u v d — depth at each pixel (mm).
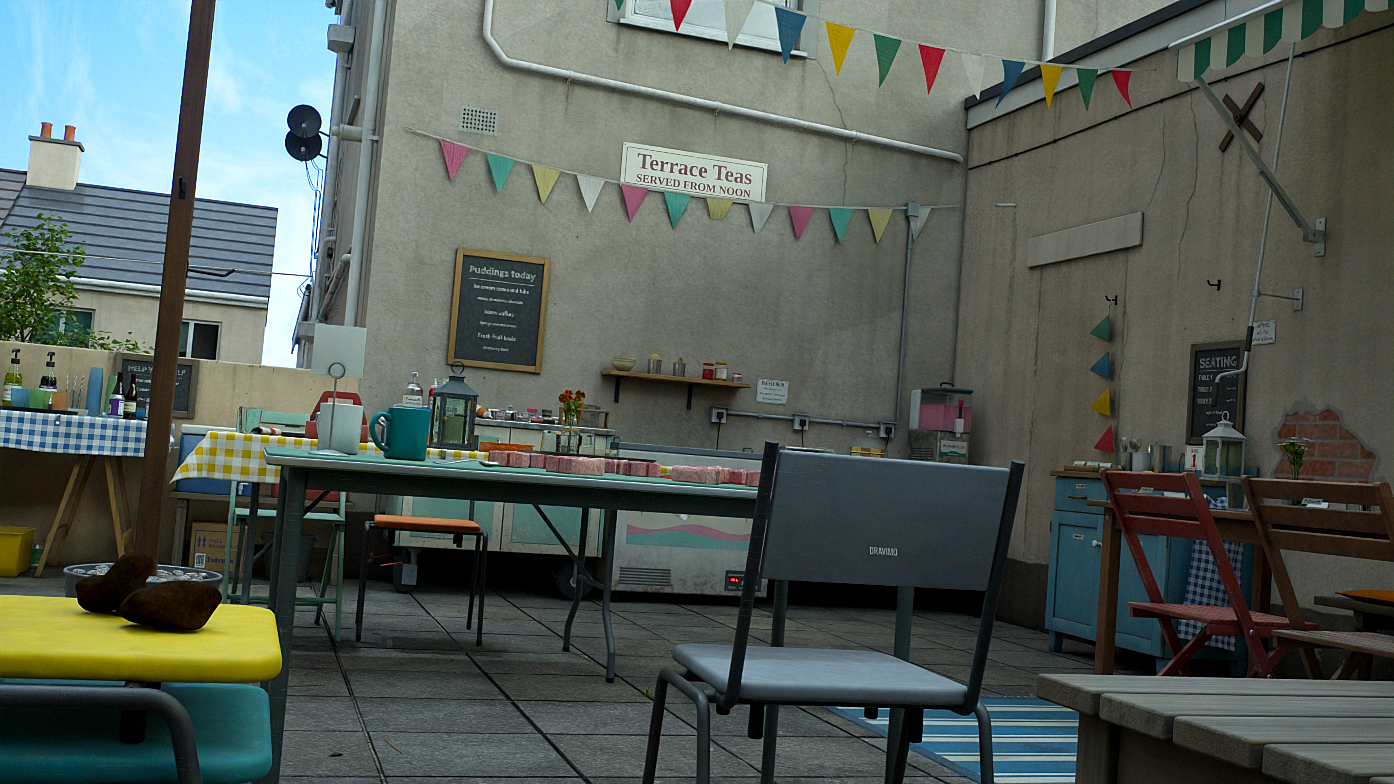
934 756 3677
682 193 7757
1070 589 6173
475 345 7364
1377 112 5263
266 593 6158
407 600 6336
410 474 2133
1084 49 7189
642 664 4949
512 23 7501
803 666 2119
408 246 7275
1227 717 914
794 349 7981
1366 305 5229
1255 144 5917
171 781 1220
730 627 6310
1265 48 4789
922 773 3474
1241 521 4000
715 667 2038
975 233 8222
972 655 5935
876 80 8217
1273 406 5664
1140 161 6705
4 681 1502
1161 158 6547
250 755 1261
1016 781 3446
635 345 7667
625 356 7646
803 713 4205
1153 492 5661
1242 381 5833
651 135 7741
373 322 7202
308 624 5286
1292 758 799
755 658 2166
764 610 7170
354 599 6206
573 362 7548
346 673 4270
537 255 7502
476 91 7423
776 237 7969
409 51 7312
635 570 6981
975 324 8119
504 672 4532
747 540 7185
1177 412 6257
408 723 3594
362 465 2108
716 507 2339
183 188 3705
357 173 9188
